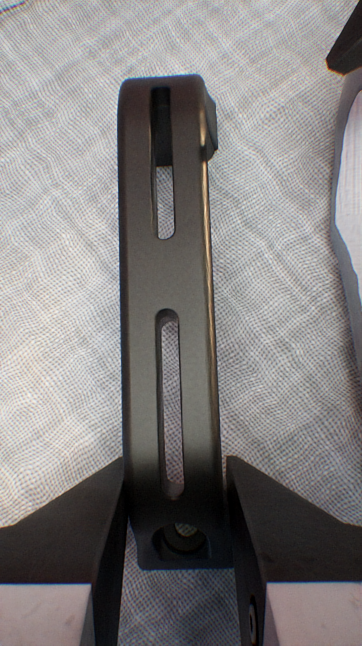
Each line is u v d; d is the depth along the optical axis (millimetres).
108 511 103
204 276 120
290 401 164
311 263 171
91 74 186
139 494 116
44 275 175
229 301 170
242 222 174
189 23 187
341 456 161
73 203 178
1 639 68
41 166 181
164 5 189
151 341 119
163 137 155
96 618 80
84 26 189
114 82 185
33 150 182
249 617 90
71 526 96
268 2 187
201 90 131
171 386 167
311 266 171
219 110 181
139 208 124
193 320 119
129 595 157
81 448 165
